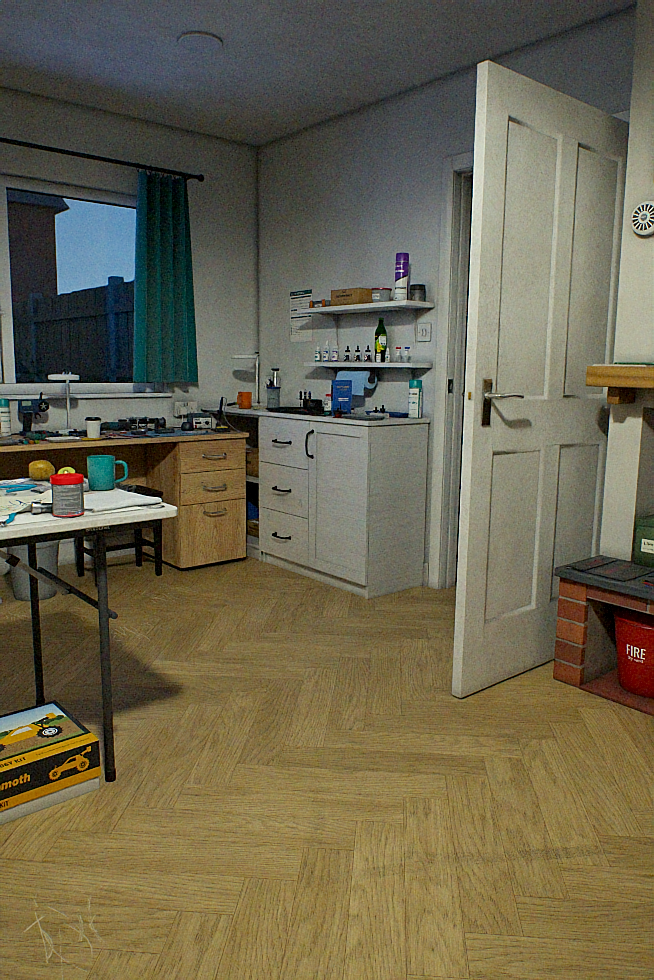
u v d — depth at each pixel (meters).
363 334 3.997
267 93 3.656
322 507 3.745
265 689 2.555
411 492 3.665
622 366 2.453
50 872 1.609
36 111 3.711
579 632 2.563
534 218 2.416
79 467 3.926
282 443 3.875
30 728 1.965
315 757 2.111
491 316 2.324
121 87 3.591
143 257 4.020
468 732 2.268
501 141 2.246
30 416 3.758
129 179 4.069
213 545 4.062
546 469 2.633
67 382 3.867
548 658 2.810
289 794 1.925
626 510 2.679
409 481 3.645
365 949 1.408
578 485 2.802
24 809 1.807
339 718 2.350
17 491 2.113
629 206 2.561
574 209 2.553
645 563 2.618
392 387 3.867
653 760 2.111
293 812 1.846
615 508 2.712
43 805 1.839
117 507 1.853
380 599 3.571
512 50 3.115
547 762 2.097
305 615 3.326
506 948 1.413
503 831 1.778
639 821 1.821
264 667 2.742
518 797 1.922
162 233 4.134
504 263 2.347
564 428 2.672
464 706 2.444
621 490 2.687
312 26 2.923
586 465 2.820
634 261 2.567
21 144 3.579
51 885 1.568
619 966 1.370
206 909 1.507
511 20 2.843
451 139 3.419
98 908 1.504
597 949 1.411
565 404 2.656
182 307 4.206
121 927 1.453
